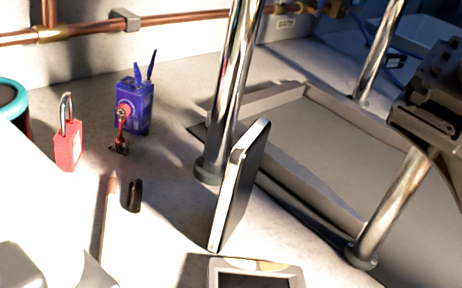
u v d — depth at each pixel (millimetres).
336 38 1021
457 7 2043
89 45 551
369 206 444
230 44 343
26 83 510
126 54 610
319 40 971
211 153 413
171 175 430
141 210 378
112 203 365
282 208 420
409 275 365
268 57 794
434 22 1580
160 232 359
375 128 582
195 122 532
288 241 381
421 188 496
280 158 447
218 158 416
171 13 578
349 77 793
